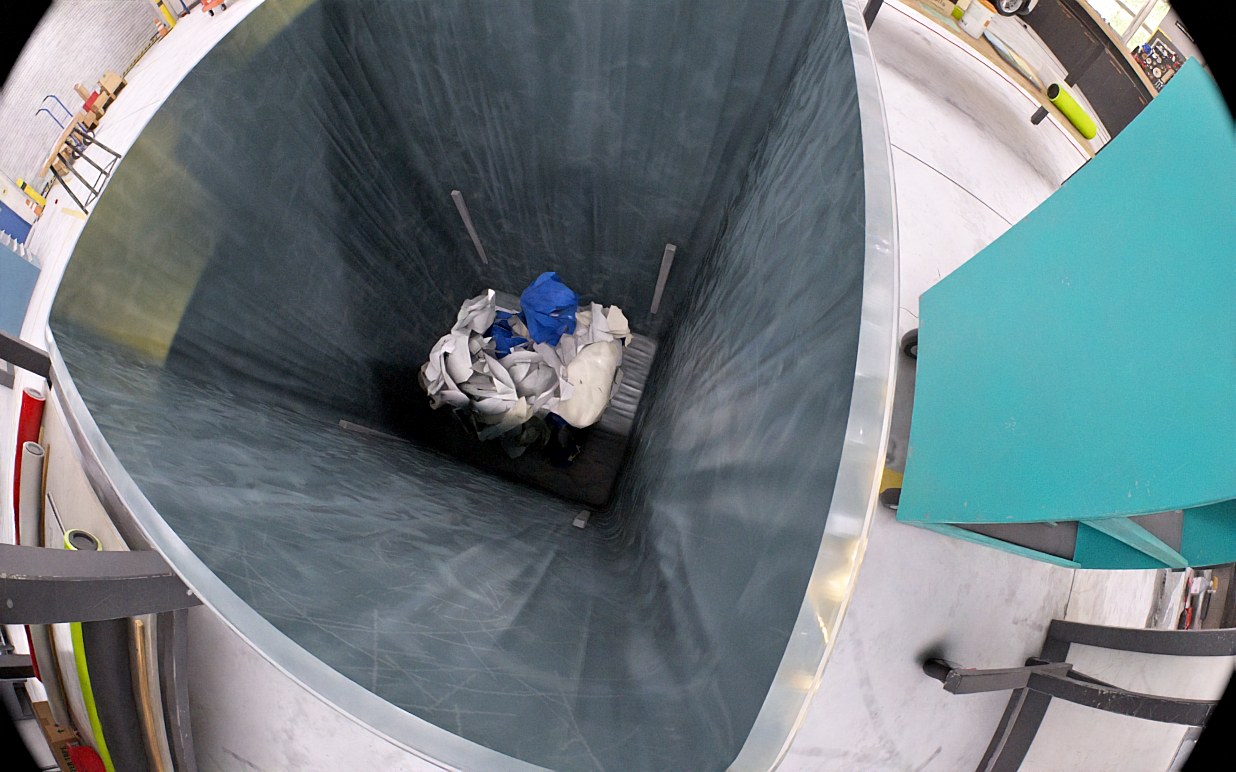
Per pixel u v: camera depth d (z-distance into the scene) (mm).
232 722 499
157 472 77
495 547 206
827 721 569
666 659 112
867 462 68
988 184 902
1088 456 218
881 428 70
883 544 652
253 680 542
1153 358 140
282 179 255
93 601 191
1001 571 629
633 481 412
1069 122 715
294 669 55
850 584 63
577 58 261
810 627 61
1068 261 270
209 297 224
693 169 343
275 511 113
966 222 845
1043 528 521
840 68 114
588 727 73
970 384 451
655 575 180
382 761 528
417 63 285
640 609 166
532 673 91
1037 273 330
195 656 532
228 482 109
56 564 141
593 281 604
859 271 80
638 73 262
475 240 583
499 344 493
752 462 115
